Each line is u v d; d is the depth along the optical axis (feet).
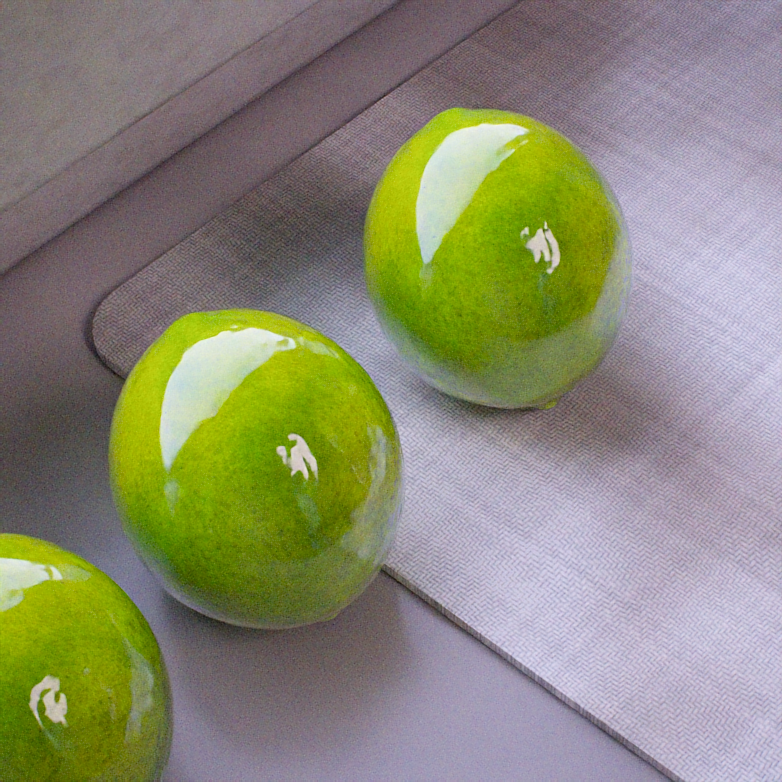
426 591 1.217
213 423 1.092
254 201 1.468
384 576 1.238
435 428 1.308
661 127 1.509
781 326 1.359
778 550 1.227
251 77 1.534
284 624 1.149
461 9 1.636
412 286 1.213
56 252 1.453
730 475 1.270
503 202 1.191
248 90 1.540
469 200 1.194
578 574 1.221
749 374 1.330
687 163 1.479
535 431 1.303
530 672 1.177
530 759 1.142
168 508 1.103
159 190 1.495
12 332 1.398
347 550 1.119
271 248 1.433
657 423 1.303
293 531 1.097
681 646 1.181
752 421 1.301
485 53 1.579
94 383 1.361
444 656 1.195
